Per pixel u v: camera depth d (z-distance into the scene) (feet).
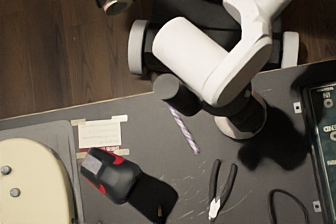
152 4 6.018
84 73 6.035
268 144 3.033
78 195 3.154
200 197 3.053
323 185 2.770
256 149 3.040
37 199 3.041
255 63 1.910
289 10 5.763
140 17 6.020
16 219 3.044
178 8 5.382
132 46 5.309
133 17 6.033
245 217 2.999
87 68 6.038
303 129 3.014
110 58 6.011
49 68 6.110
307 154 2.992
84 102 5.989
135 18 6.028
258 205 2.997
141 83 5.914
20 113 6.092
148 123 3.160
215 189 3.025
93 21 6.103
